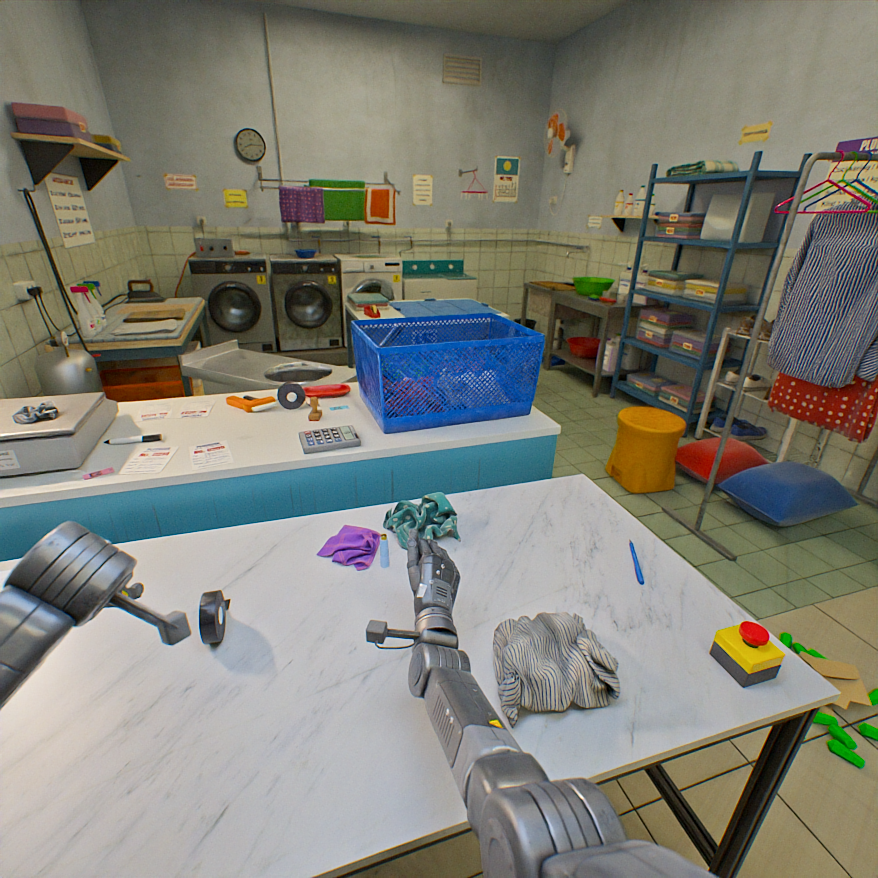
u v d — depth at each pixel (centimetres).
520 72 494.9
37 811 59.9
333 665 78.8
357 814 59.5
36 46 286.0
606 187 446.6
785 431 312.5
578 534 112.3
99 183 360.2
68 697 73.2
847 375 205.8
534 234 568.4
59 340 208.7
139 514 113.7
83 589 40.0
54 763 64.8
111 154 299.6
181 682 75.6
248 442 129.2
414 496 136.2
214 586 94.8
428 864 116.7
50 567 39.4
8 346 211.4
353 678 76.7
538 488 130.8
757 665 74.7
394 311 329.1
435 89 477.1
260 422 141.3
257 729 68.9
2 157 229.1
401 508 115.5
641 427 259.0
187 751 66.1
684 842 122.0
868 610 195.0
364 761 65.2
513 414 147.0
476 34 469.7
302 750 66.4
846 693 154.4
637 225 415.1
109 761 64.9
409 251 531.6
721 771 137.4
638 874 27.4
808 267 213.6
